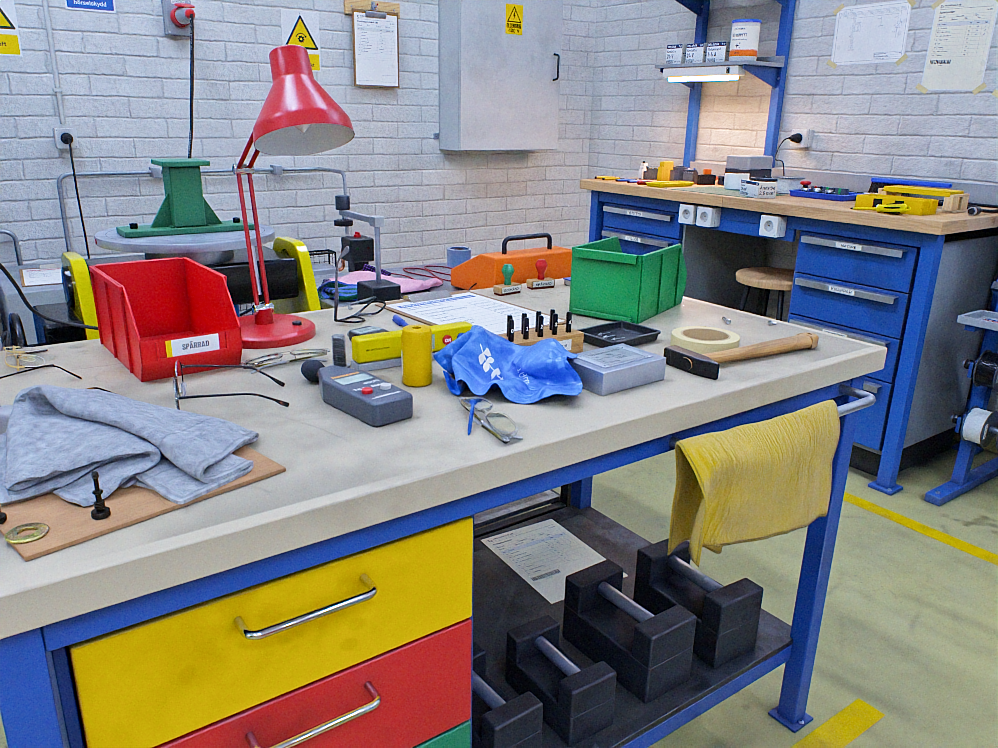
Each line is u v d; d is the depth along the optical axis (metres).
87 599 0.656
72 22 2.861
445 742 1.023
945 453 2.917
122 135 3.053
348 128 1.096
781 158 3.461
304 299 1.665
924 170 2.976
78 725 0.744
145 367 1.083
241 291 1.578
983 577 2.122
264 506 0.762
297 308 1.707
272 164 3.413
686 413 1.067
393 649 0.933
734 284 3.448
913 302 2.424
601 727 1.298
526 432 0.954
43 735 0.686
